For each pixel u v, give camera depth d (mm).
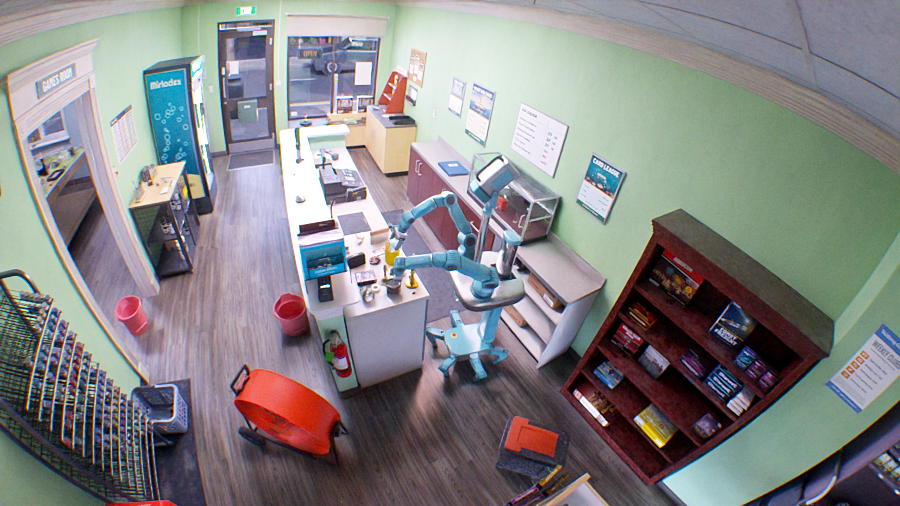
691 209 1875
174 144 2678
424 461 1876
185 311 2170
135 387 1232
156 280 2178
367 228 2537
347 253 2237
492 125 3396
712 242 1629
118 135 1654
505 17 2929
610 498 1803
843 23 317
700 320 1705
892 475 537
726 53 1390
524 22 2761
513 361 2797
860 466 717
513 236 2144
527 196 2612
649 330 1914
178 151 2747
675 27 1262
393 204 4512
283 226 3567
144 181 2149
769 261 1501
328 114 5329
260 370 1480
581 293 2425
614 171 2293
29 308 373
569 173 2661
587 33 2243
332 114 5360
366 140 5639
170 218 2169
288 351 2294
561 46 2484
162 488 929
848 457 862
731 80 1522
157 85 2249
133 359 1386
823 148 1186
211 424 1520
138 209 1904
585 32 2242
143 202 1941
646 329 1909
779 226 1439
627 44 2011
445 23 3864
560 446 1760
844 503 801
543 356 2664
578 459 2073
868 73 435
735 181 1622
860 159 1028
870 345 846
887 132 825
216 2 3276
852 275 1104
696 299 1870
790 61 815
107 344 1113
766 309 1234
